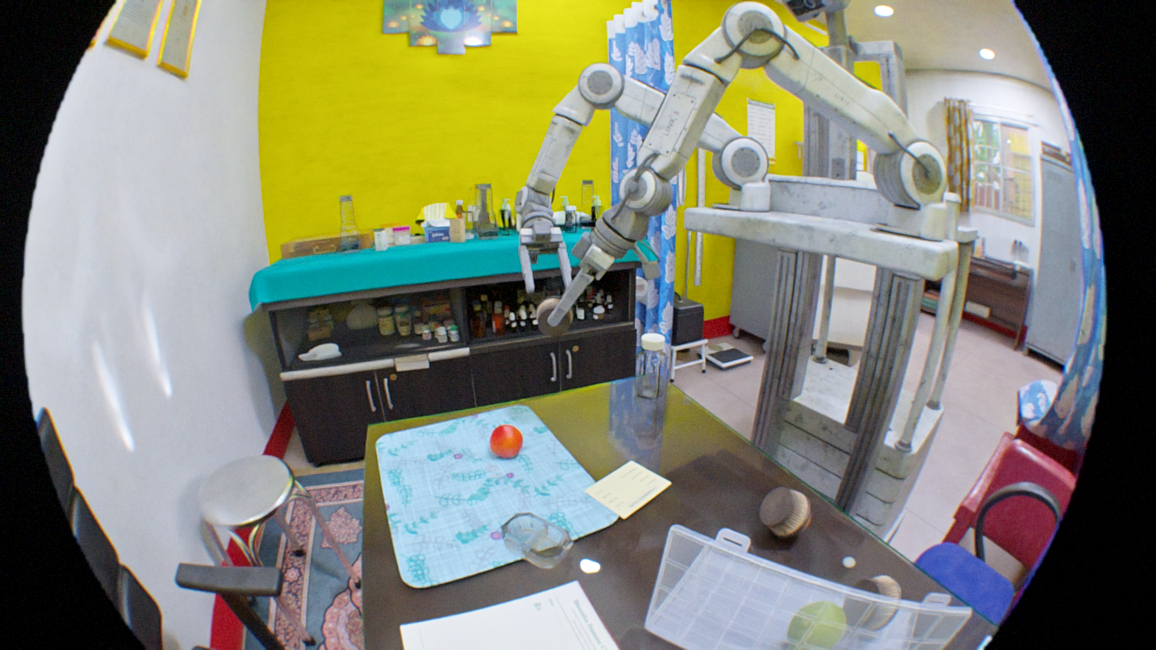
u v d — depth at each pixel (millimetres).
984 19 1289
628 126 2199
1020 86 1798
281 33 1620
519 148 2282
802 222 634
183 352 983
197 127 1068
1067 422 451
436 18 1896
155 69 675
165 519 651
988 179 2707
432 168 2145
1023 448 553
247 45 1417
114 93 480
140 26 468
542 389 1967
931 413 882
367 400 1679
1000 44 1454
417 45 1910
